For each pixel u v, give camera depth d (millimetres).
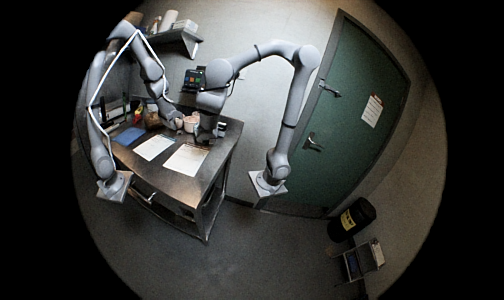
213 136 387
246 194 1195
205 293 381
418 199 338
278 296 473
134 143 364
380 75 461
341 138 784
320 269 725
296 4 334
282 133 340
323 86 608
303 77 240
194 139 576
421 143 422
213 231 913
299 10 361
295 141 828
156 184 283
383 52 343
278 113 759
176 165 386
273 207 1272
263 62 599
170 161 388
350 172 933
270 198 1190
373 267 440
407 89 387
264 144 884
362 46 394
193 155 470
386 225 633
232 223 1059
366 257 633
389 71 407
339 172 945
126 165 263
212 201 970
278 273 687
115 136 320
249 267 702
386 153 771
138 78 629
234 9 390
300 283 594
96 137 93
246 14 416
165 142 466
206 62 610
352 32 358
